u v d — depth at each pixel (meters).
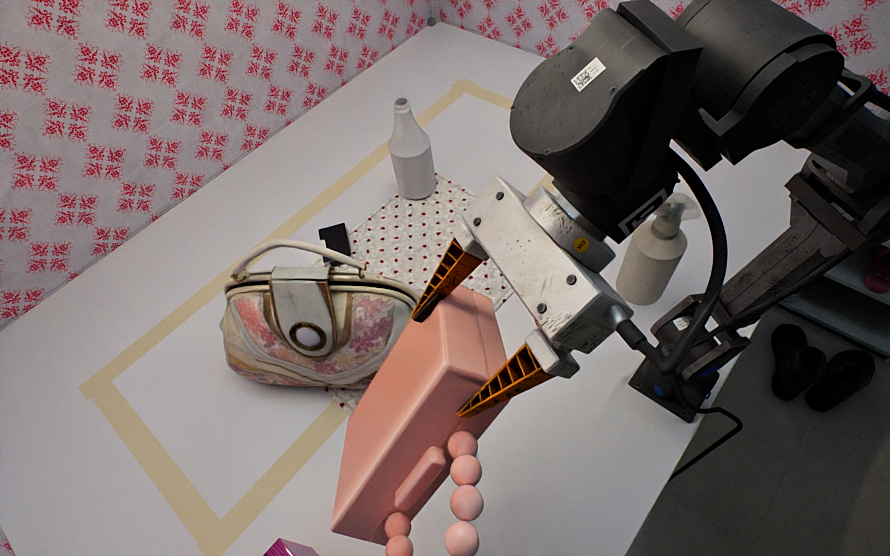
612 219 0.278
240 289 0.667
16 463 0.773
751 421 1.564
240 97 1.064
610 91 0.214
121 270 0.983
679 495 1.466
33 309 0.949
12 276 0.896
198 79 0.975
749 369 1.660
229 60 1.004
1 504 0.738
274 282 0.623
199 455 0.750
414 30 1.365
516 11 1.209
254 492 0.710
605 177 0.246
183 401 0.804
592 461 0.686
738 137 0.248
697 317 0.249
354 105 1.216
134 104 0.908
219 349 0.854
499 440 0.716
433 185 0.993
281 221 1.014
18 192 0.837
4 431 0.807
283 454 0.737
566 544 0.632
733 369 1.666
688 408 0.654
